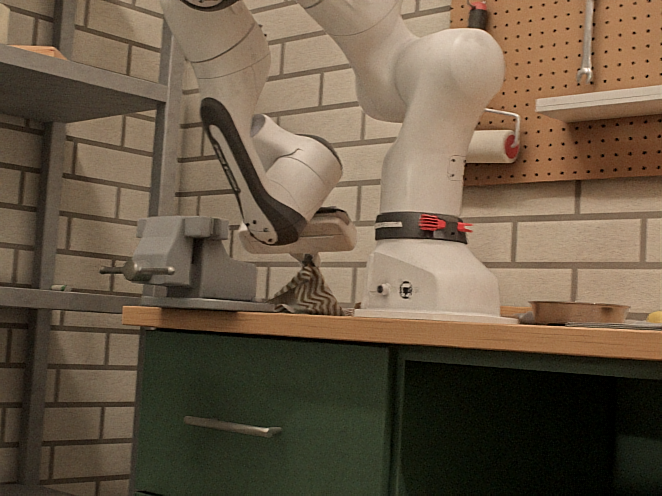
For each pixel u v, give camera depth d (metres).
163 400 1.616
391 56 1.455
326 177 1.614
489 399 1.475
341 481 1.362
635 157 1.750
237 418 1.503
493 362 1.249
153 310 1.605
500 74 1.386
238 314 1.478
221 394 1.530
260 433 1.407
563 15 1.869
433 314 1.302
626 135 1.765
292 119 2.337
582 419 1.662
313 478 1.395
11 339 2.240
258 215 1.568
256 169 1.535
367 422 1.343
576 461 1.647
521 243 1.911
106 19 2.425
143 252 1.481
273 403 1.458
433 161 1.410
